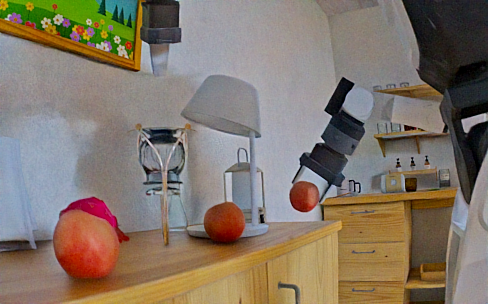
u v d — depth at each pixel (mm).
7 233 470
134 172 917
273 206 1602
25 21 622
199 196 1151
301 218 1876
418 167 2397
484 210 346
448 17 364
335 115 810
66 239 326
